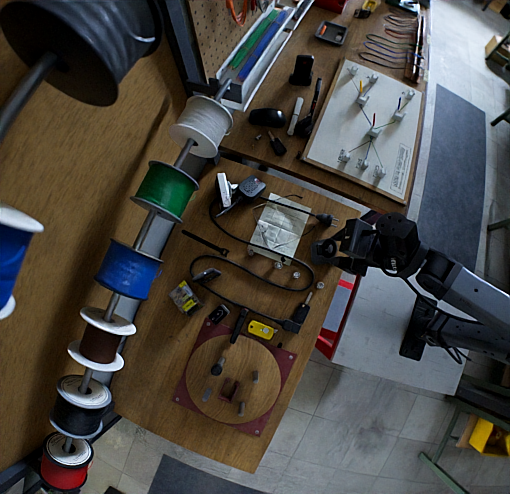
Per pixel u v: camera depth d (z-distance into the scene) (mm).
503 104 1848
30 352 283
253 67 553
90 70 121
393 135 755
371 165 732
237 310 670
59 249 298
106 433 1320
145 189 318
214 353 634
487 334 389
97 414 287
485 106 1824
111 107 288
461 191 1642
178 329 659
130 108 324
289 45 844
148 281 326
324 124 756
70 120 236
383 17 903
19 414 270
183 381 631
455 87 1847
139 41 134
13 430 257
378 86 794
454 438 1137
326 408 1380
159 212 359
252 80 660
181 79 406
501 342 348
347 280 1522
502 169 1697
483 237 1582
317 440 1340
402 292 673
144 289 324
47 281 291
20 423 273
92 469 1259
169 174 322
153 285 679
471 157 1701
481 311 324
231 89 380
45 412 336
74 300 363
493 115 1808
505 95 1877
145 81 324
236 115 777
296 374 640
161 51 319
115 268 296
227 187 674
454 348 592
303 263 687
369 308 665
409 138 755
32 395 298
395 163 736
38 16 80
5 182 187
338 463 1307
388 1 919
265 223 712
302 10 712
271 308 672
